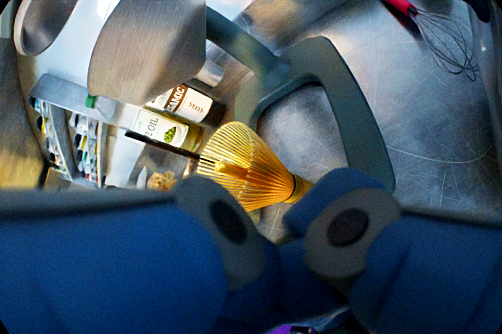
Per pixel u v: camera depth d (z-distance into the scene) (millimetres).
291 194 145
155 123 327
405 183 112
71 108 255
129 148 571
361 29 166
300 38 252
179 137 369
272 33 262
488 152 51
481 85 50
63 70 220
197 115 325
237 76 349
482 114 55
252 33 261
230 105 356
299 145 206
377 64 147
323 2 198
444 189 84
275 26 249
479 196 55
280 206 203
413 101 115
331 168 169
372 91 149
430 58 97
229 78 352
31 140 319
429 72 100
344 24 188
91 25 169
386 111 136
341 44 188
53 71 204
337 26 198
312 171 185
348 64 176
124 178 802
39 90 178
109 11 164
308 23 240
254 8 216
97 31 188
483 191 52
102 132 366
